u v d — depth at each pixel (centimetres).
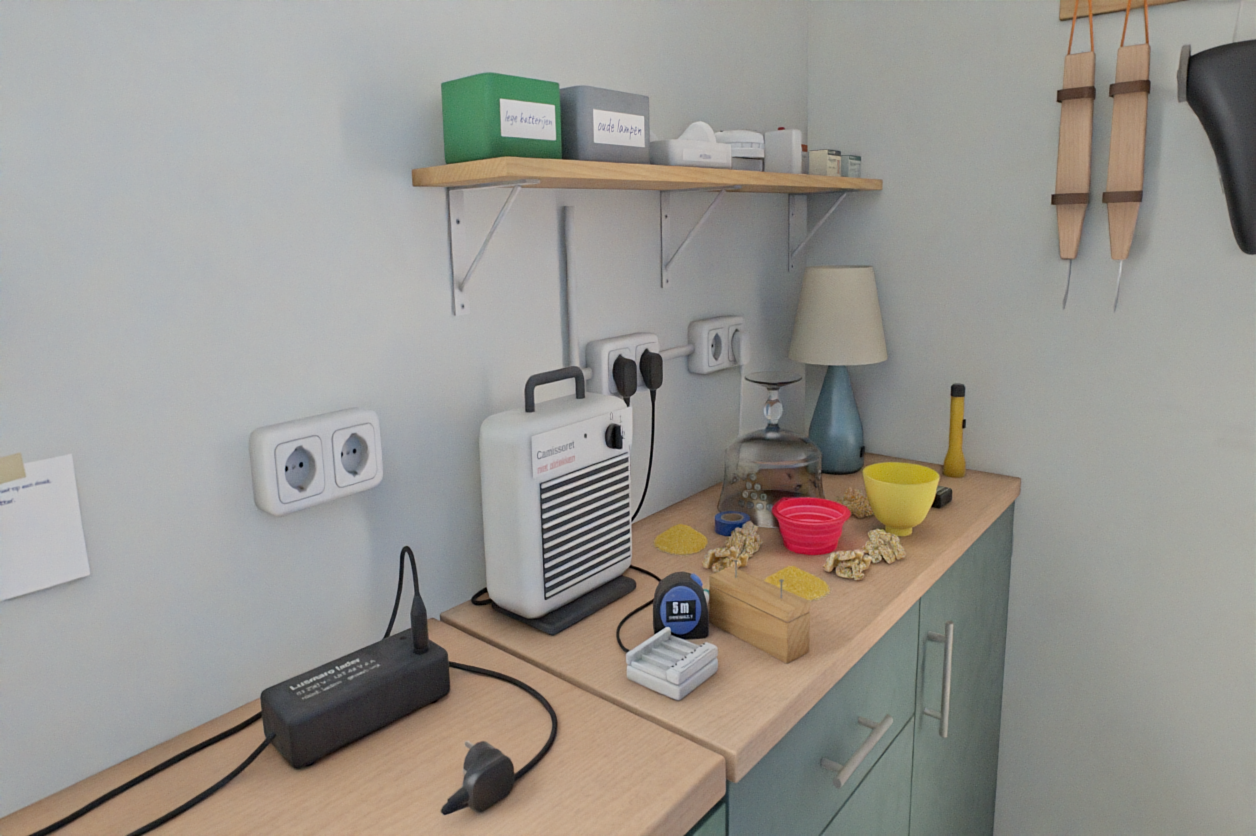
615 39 131.2
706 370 152.8
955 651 140.2
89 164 76.1
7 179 71.3
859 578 117.9
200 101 83.3
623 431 114.9
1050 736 165.3
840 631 104.1
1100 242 147.3
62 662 78.0
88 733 80.3
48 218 74.0
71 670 78.7
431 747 83.6
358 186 98.2
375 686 85.1
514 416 105.5
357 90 96.9
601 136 109.5
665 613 102.4
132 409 80.9
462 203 109.9
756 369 174.6
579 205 128.2
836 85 177.0
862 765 110.8
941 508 146.6
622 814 73.0
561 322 127.4
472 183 102.6
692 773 78.2
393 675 86.7
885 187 172.9
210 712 89.7
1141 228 142.7
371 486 98.9
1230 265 134.8
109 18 76.3
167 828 72.8
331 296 96.8
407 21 101.3
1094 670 157.9
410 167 103.6
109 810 75.4
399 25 100.5
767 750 86.1
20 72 71.4
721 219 159.3
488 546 108.5
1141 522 149.0
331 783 78.4
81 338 76.9
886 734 117.0
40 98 72.7
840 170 163.0
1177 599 146.7
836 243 182.2
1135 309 145.0
